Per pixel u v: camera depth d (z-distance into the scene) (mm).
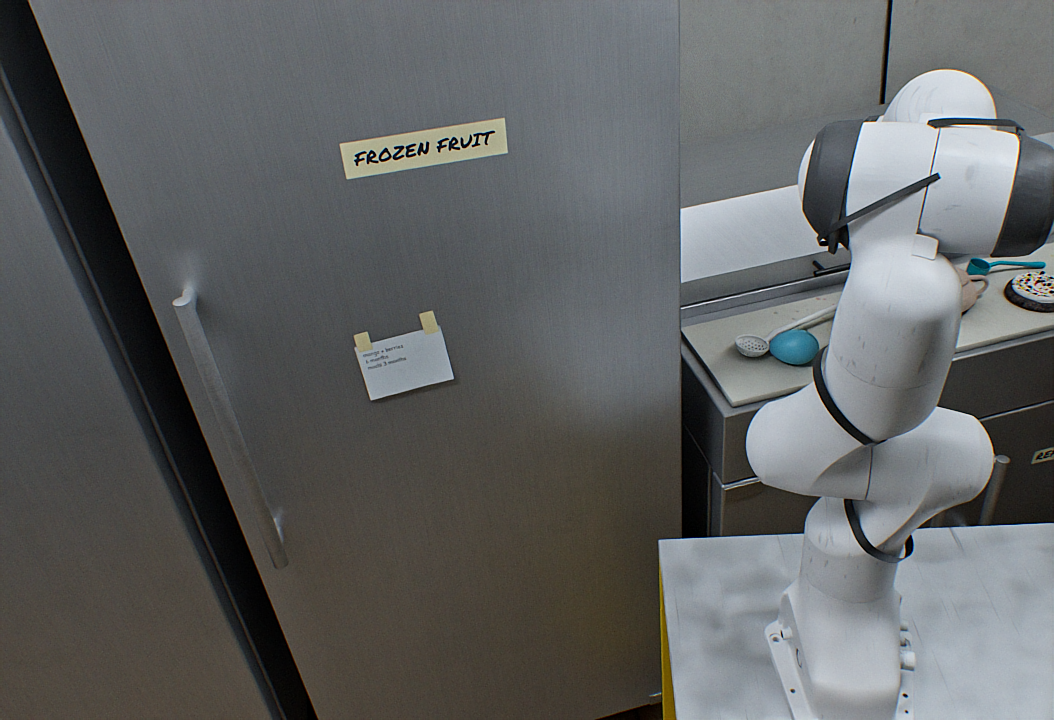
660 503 1537
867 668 1067
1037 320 1550
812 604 1105
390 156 1086
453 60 1044
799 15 2024
